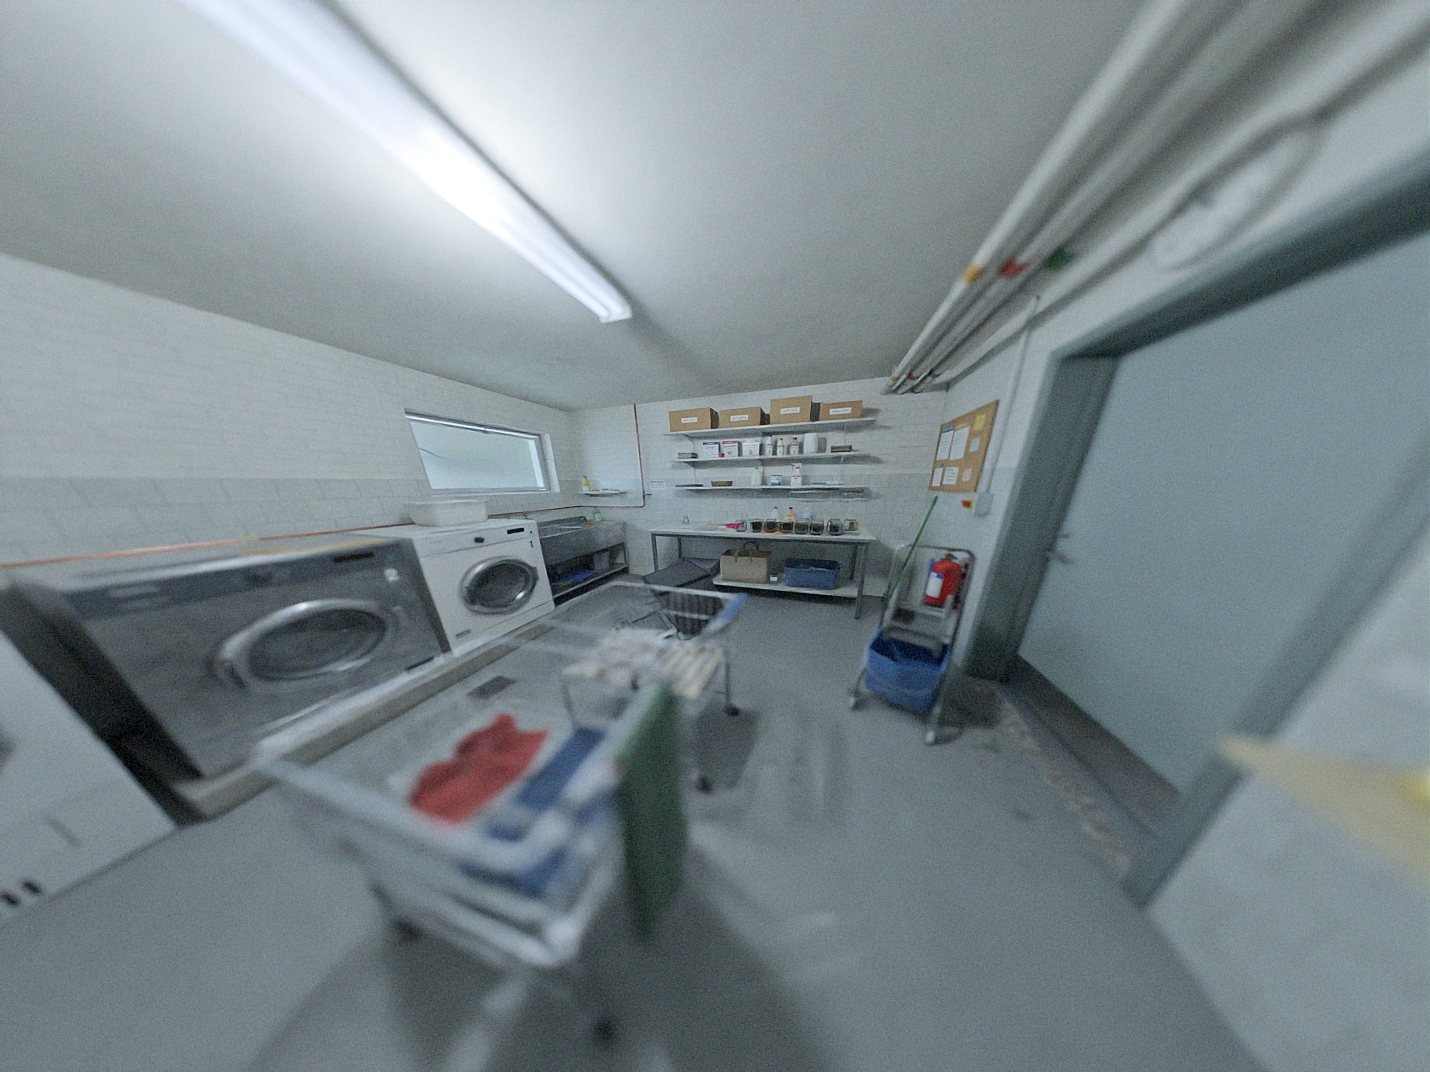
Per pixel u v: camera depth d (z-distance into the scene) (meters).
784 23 0.531
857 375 2.307
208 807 1.001
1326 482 0.657
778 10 0.516
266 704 1.136
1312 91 0.603
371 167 0.759
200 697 1.010
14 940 0.746
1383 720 0.476
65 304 1.110
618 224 0.936
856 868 0.861
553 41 0.548
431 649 1.627
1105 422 1.179
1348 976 0.488
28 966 0.705
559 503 3.323
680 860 0.718
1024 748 1.235
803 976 0.674
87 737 0.845
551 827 0.418
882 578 2.831
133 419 1.235
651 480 3.253
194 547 1.350
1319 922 0.518
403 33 0.536
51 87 0.600
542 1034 0.608
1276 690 0.580
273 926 0.764
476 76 0.593
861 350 1.866
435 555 1.613
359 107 0.609
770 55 0.570
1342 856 0.502
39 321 1.076
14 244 0.977
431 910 0.788
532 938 0.448
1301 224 0.595
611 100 0.633
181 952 0.723
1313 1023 0.516
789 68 0.589
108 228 0.923
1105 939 0.721
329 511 1.750
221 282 1.170
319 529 1.720
